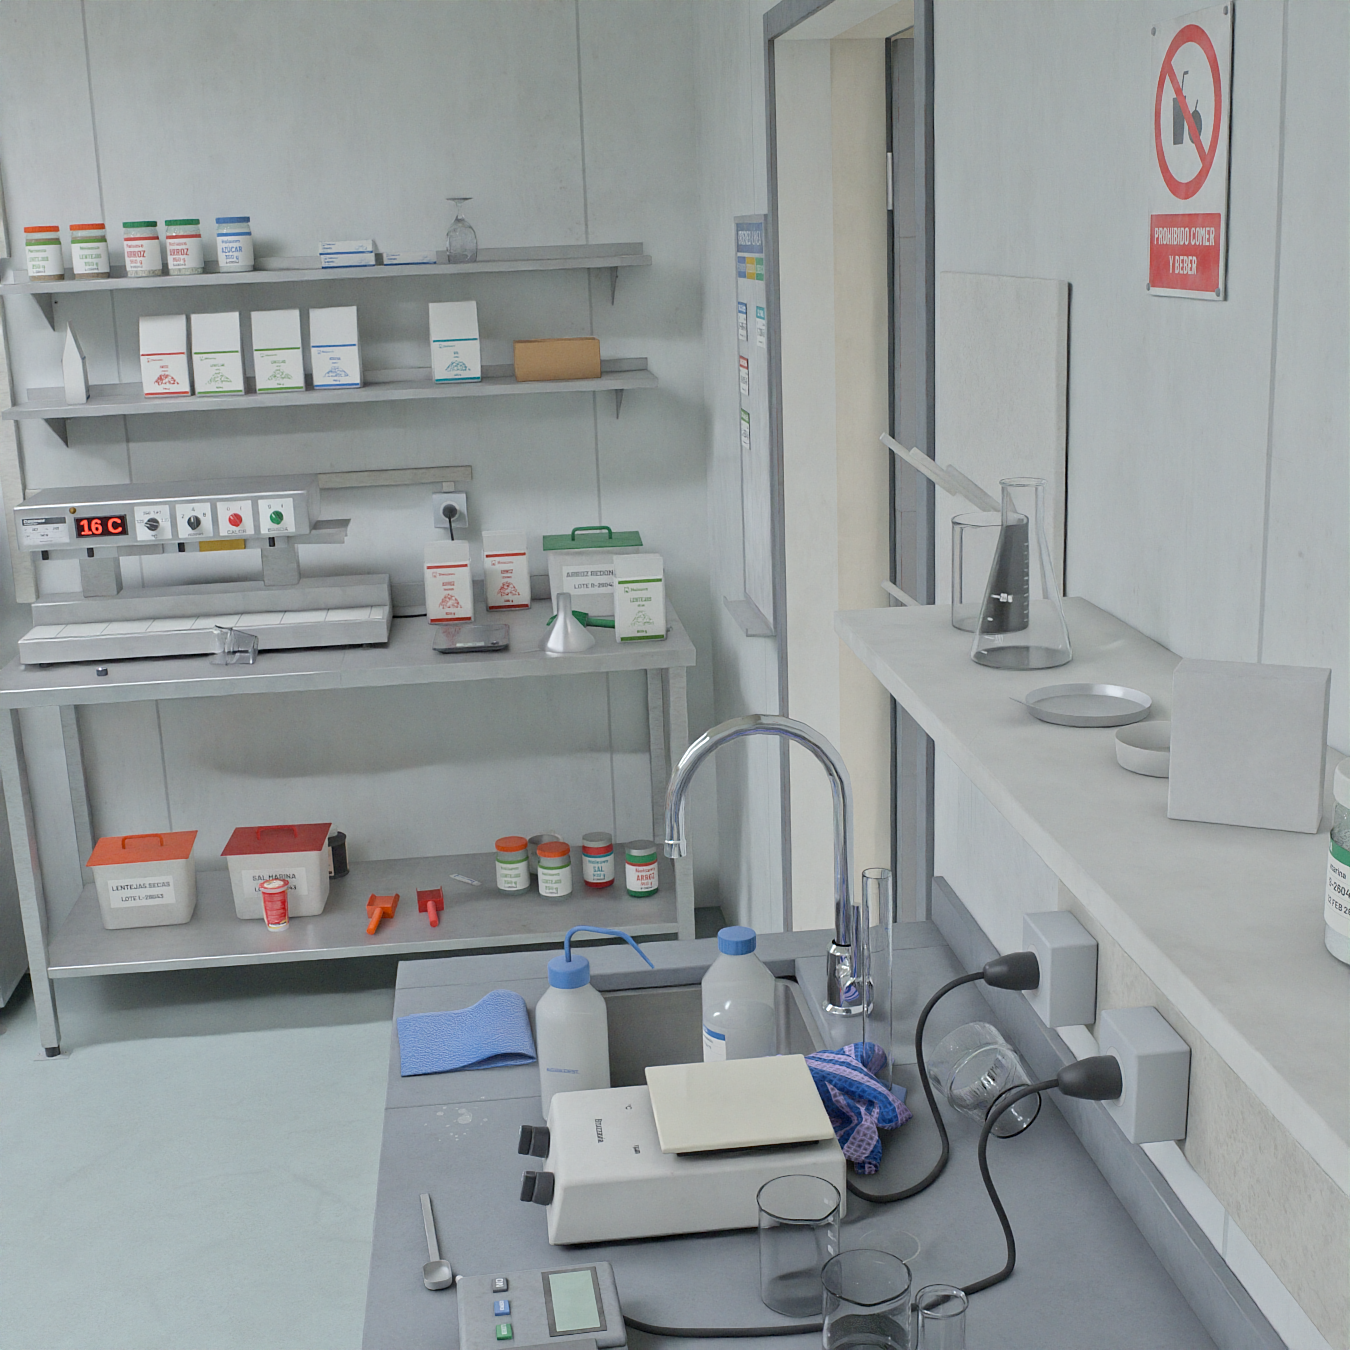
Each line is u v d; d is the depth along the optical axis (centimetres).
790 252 314.0
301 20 401.1
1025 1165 164.6
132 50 398.5
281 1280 304.5
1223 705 98.9
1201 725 99.7
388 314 420.1
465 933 399.3
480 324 423.1
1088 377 157.8
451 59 407.0
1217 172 126.0
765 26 305.7
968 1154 167.0
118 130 402.5
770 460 329.2
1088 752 115.2
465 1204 161.6
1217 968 81.5
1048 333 163.2
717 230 391.2
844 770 191.6
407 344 422.4
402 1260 152.9
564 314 424.8
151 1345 286.9
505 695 447.0
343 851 436.7
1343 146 108.1
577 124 414.0
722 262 386.6
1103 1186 160.4
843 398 321.7
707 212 405.8
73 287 389.4
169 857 404.8
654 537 441.1
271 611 402.3
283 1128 357.8
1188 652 138.8
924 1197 159.9
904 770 335.6
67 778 439.6
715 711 451.2
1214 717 99.3
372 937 398.8
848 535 328.3
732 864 436.1
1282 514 120.5
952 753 120.6
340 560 433.6
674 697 386.6
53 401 409.4
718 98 376.4
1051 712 121.6
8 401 411.0
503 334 424.4
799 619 331.4
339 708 443.0
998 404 180.7
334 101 406.4
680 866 396.8
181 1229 321.4
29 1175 341.8
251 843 412.4
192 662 385.6
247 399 396.1
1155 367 141.8
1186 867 94.3
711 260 404.3
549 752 452.2
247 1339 288.0
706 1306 144.8
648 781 457.2
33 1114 366.4
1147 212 141.1
